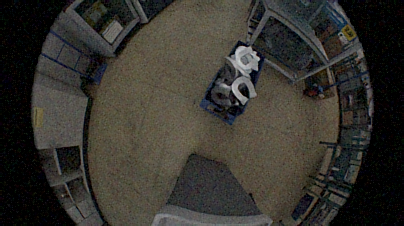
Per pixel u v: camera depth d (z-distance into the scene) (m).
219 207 0.153
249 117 0.579
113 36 0.454
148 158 0.537
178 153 0.547
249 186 0.505
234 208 0.152
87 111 0.531
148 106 0.587
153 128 0.567
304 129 0.560
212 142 0.558
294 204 0.405
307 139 0.544
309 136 0.547
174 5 0.782
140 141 0.553
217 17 0.721
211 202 0.169
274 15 0.220
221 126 0.571
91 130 0.549
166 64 0.630
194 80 0.611
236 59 0.426
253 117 0.579
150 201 0.474
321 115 0.577
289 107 0.589
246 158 0.540
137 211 0.434
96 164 0.494
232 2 0.808
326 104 0.599
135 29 0.657
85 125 0.511
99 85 0.617
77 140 0.357
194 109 0.585
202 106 0.501
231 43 0.662
